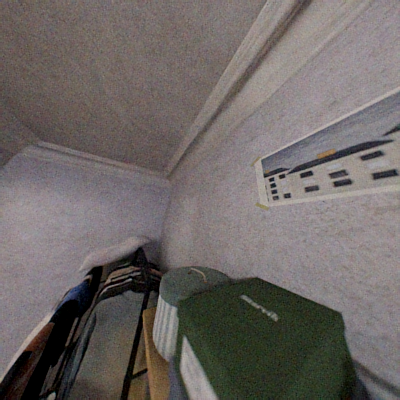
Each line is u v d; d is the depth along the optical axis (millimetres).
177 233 1180
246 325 192
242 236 496
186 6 439
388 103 261
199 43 526
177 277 443
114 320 582
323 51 422
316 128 371
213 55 561
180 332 216
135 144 1225
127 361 526
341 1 377
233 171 677
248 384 119
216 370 136
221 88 675
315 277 282
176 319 312
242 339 167
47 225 1238
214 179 843
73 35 524
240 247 489
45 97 800
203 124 899
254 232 453
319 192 320
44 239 1198
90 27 499
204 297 261
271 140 508
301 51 469
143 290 643
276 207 408
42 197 1283
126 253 1149
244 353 148
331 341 184
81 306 664
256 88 636
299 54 474
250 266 428
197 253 758
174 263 1031
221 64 590
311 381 135
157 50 555
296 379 125
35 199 1252
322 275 273
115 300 606
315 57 442
